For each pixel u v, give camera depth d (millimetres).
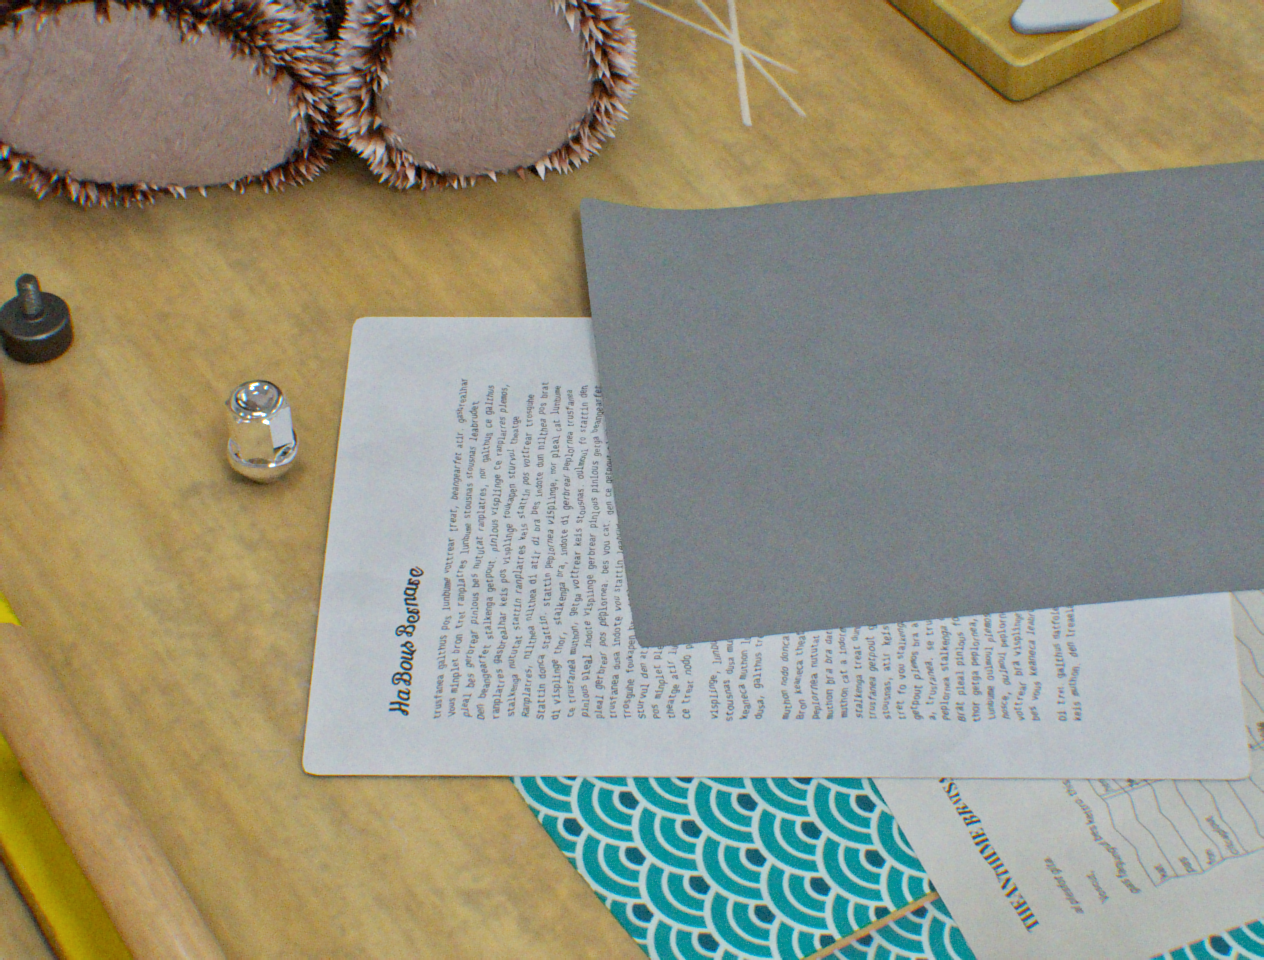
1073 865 1084
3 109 1265
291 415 1229
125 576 1178
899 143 1322
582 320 1258
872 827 1097
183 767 1120
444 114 1275
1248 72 1347
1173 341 1243
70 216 1304
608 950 1067
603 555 1178
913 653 1144
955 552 1174
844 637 1150
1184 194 1298
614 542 1182
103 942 1053
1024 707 1127
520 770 1115
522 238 1290
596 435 1218
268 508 1198
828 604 1159
